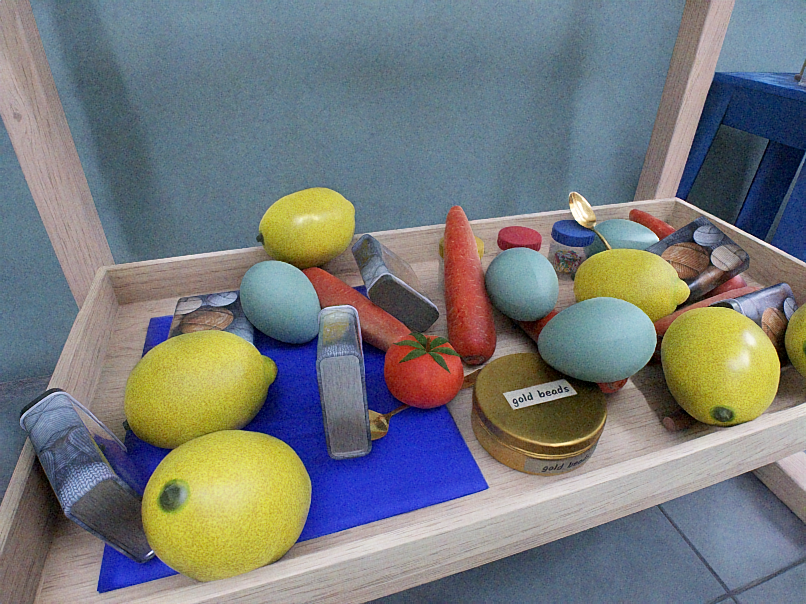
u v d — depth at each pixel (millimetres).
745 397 295
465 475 311
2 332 656
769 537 516
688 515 540
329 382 271
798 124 624
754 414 300
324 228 429
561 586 474
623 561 495
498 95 700
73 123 555
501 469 319
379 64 628
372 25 600
